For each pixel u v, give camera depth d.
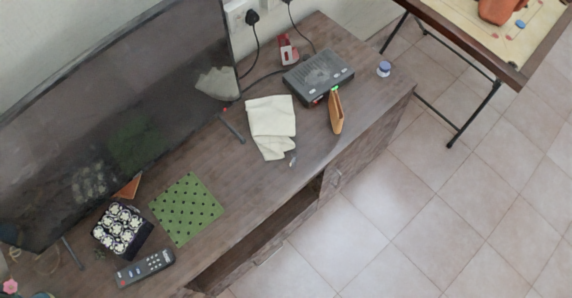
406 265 1.387
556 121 1.655
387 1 1.655
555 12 1.159
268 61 1.181
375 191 1.537
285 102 1.098
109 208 0.904
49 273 0.885
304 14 1.273
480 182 1.529
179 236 0.928
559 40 1.922
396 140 1.643
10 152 0.583
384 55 1.874
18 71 0.660
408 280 1.359
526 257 1.357
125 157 0.854
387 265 1.392
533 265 1.338
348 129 1.055
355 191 1.541
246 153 1.033
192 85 0.849
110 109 0.711
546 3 1.182
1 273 1.022
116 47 0.616
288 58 1.182
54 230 0.831
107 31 0.768
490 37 1.093
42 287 0.866
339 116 1.008
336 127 1.015
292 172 1.001
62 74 0.572
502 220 1.442
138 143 0.854
